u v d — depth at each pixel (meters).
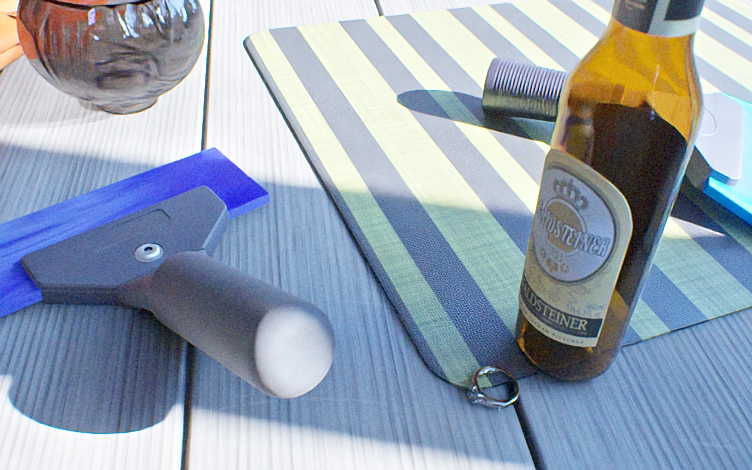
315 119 0.490
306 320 0.264
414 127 0.490
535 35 0.613
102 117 0.478
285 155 0.459
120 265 0.355
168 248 0.367
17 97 0.490
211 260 0.323
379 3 0.648
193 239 0.373
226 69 0.538
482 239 0.406
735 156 0.445
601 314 0.300
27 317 0.344
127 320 0.347
